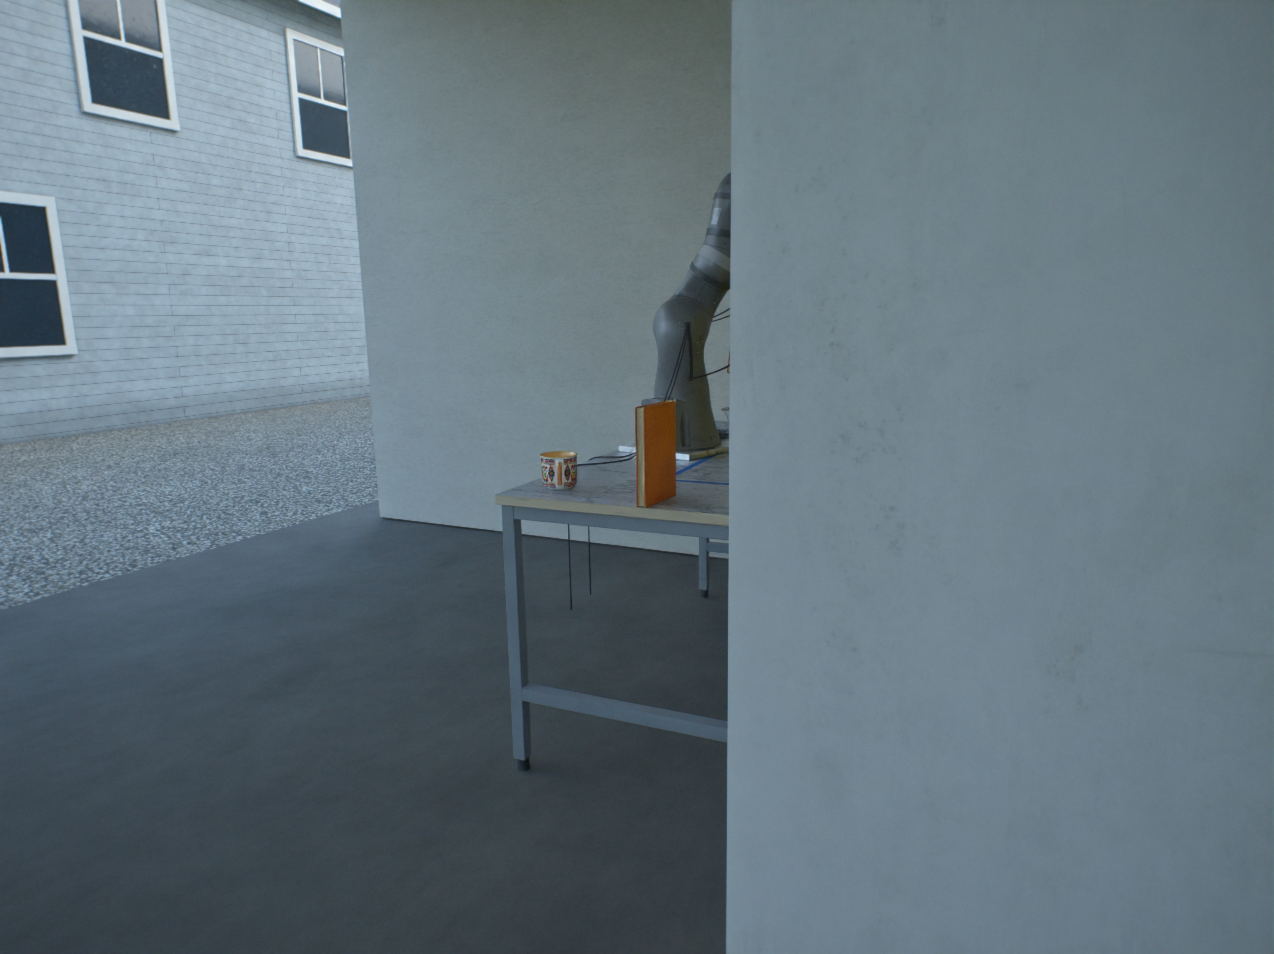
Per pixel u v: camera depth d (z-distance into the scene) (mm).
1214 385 754
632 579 3559
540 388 4079
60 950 1503
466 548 4078
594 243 3807
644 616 3120
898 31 815
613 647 2834
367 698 2482
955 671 904
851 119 849
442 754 2157
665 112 3547
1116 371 786
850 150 854
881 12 818
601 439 3979
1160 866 848
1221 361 748
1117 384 787
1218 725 802
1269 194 712
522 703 2030
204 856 1761
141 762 2141
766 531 971
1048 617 852
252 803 1951
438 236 4183
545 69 3757
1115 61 742
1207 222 734
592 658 2745
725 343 3616
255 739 2250
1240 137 713
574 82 3706
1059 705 863
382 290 4405
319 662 2749
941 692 915
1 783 2054
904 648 924
